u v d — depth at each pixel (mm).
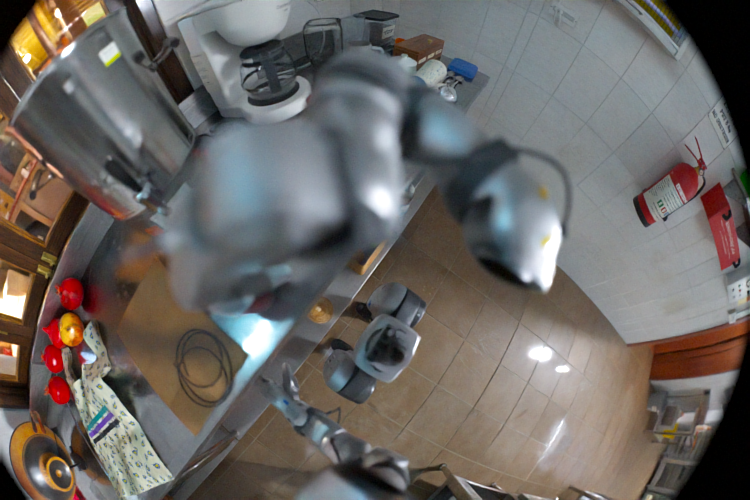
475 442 947
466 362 1118
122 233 399
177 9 214
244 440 970
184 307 133
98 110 129
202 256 91
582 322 1140
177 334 325
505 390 1044
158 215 330
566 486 648
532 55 498
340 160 94
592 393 937
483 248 170
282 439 986
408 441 980
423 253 1327
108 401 235
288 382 448
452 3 504
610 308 1043
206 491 796
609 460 602
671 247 389
